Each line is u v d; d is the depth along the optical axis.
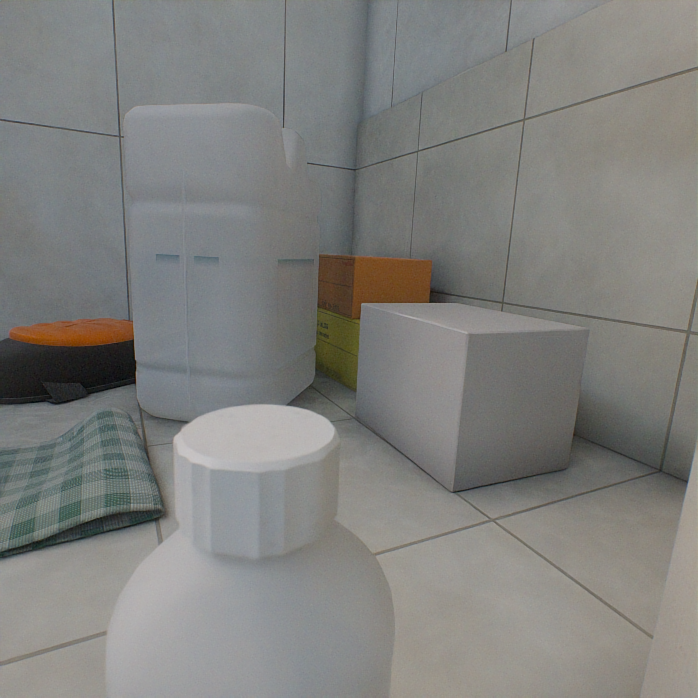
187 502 0.085
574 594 0.238
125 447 0.338
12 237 0.637
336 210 0.844
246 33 0.716
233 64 0.717
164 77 0.679
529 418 0.351
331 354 0.620
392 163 0.732
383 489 0.336
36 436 0.396
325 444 0.089
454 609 0.224
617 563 0.265
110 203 0.681
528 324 0.363
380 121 0.758
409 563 0.256
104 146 0.663
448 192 0.614
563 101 0.453
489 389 0.328
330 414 0.485
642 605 0.233
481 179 0.558
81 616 0.209
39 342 0.492
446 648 0.202
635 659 0.201
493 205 0.543
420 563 0.257
